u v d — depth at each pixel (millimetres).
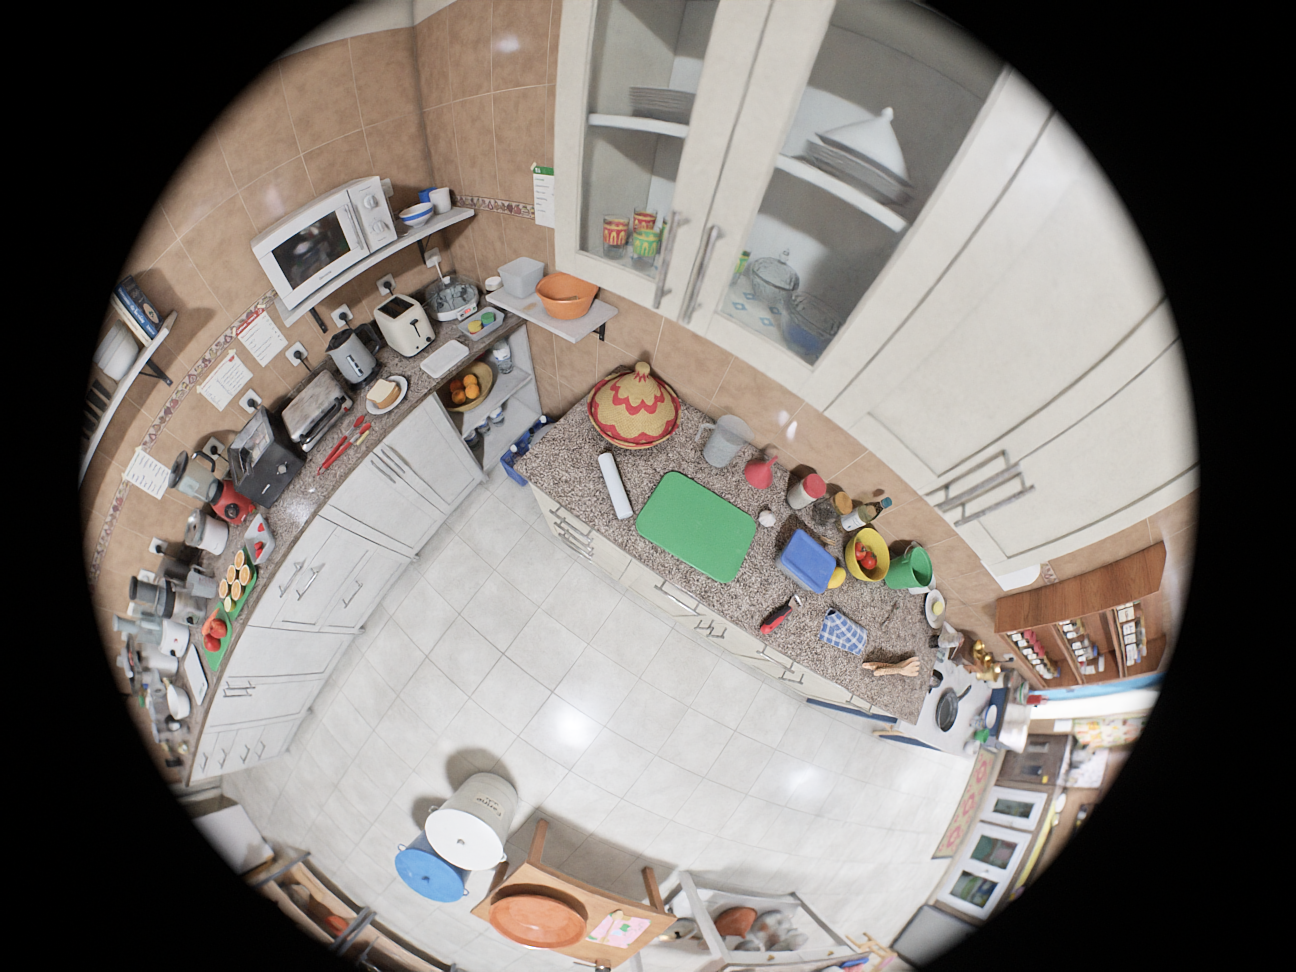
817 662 768
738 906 687
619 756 1240
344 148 364
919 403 339
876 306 287
